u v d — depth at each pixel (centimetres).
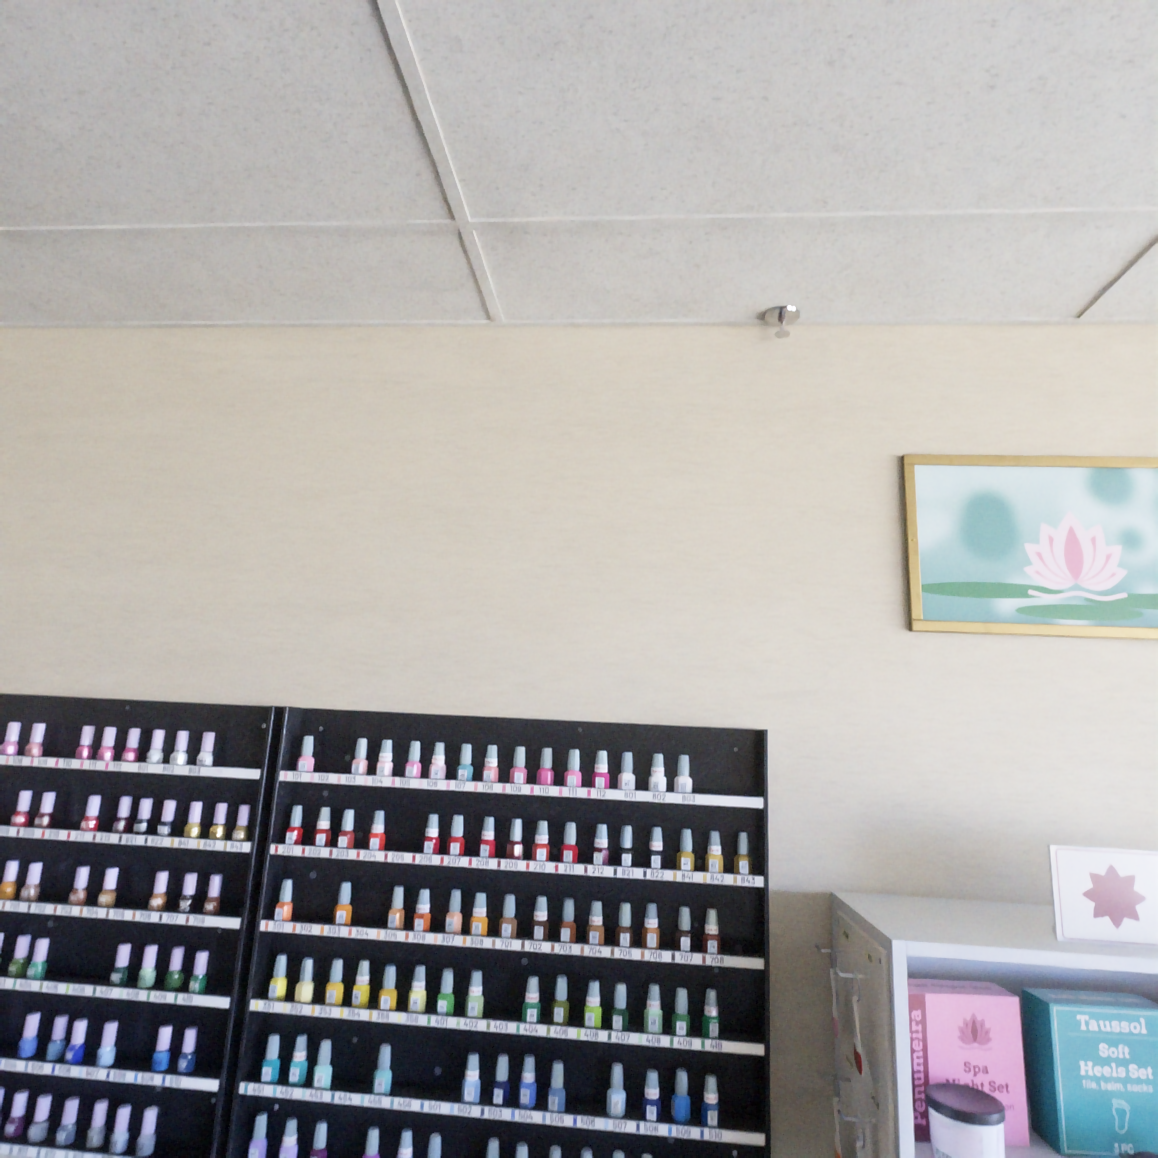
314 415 168.5
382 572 159.0
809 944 136.4
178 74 107.6
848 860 138.8
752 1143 123.9
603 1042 135.4
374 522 161.7
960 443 154.1
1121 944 107.3
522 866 136.5
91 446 171.8
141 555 164.8
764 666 147.8
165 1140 138.2
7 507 170.3
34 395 176.1
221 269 153.5
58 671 160.6
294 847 140.9
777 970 135.9
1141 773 137.7
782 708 145.8
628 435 160.9
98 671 159.8
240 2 96.4
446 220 135.5
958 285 147.1
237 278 156.3
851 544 151.5
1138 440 151.0
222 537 164.0
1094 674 142.1
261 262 150.5
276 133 117.5
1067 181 119.5
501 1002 138.3
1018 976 130.8
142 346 176.4
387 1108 129.9
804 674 146.8
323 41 101.3
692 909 138.9
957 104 106.1
